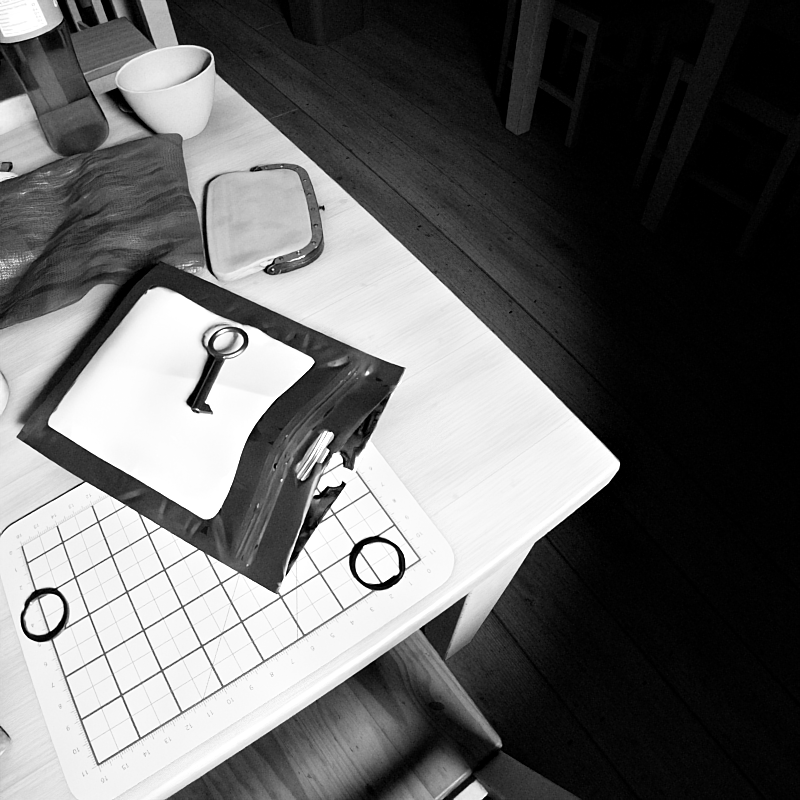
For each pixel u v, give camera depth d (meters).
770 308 1.418
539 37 1.544
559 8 1.527
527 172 1.719
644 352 1.333
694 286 1.457
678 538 1.078
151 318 0.353
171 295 0.366
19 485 0.337
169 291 0.368
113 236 0.439
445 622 0.686
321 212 0.476
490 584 0.509
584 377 1.293
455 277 1.463
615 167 1.749
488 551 0.317
